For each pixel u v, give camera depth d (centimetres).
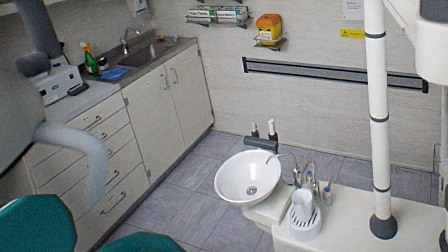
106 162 39.6
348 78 215.9
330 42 214.0
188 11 251.4
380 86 85.5
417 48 33.6
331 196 112.0
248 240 183.2
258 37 234.5
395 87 205.3
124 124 196.3
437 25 30.7
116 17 239.7
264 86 246.8
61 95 182.5
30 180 159.1
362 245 98.1
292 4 215.6
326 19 209.8
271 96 247.3
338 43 212.0
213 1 239.4
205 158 250.1
